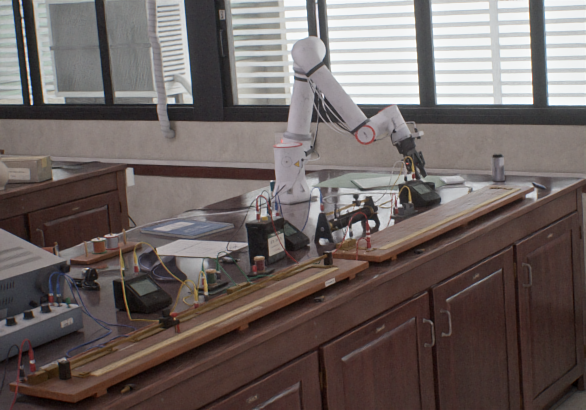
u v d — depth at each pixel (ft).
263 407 10.377
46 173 19.213
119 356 9.541
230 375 10.040
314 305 11.023
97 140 24.080
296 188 15.962
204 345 10.039
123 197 20.508
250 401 10.204
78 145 24.367
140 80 24.559
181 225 14.781
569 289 16.070
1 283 10.729
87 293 11.985
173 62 24.711
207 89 22.404
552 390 15.696
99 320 10.832
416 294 12.716
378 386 11.969
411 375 12.525
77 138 24.348
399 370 12.312
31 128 24.960
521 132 19.374
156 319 10.904
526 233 14.971
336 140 21.196
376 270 12.145
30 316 10.355
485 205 14.468
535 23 18.997
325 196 16.293
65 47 25.425
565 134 18.997
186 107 22.758
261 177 22.119
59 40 25.505
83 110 24.106
